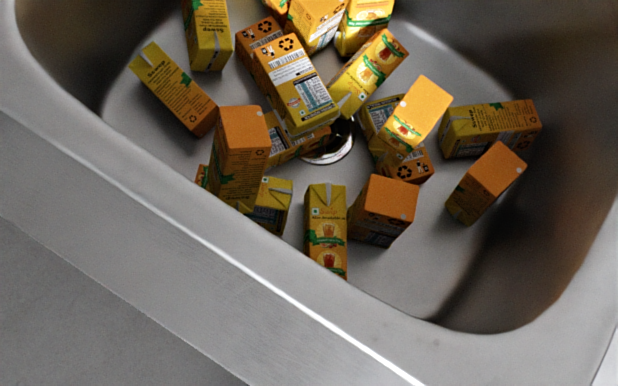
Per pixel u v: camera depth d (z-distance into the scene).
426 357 0.430
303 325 0.429
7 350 1.235
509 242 0.648
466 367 0.431
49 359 1.239
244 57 0.742
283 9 0.727
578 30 0.644
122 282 0.423
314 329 0.429
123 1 0.663
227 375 1.270
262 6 0.788
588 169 0.569
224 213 0.444
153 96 0.733
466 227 0.728
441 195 0.739
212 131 0.731
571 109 0.681
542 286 0.497
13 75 0.456
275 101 0.687
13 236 1.303
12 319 1.254
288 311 0.431
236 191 0.601
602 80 0.632
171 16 0.761
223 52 0.706
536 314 0.458
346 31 0.735
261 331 0.424
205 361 1.273
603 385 0.441
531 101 0.723
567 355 0.442
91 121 0.453
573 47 0.660
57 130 0.447
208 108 0.674
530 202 0.664
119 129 0.713
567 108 0.690
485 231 0.723
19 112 0.447
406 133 0.621
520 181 0.736
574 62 0.668
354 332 0.428
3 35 0.465
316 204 0.656
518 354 0.438
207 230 0.438
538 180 0.683
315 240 0.645
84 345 1.255
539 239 0.576
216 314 0.424
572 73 0.677
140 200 0.439
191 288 0.428
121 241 0.432
